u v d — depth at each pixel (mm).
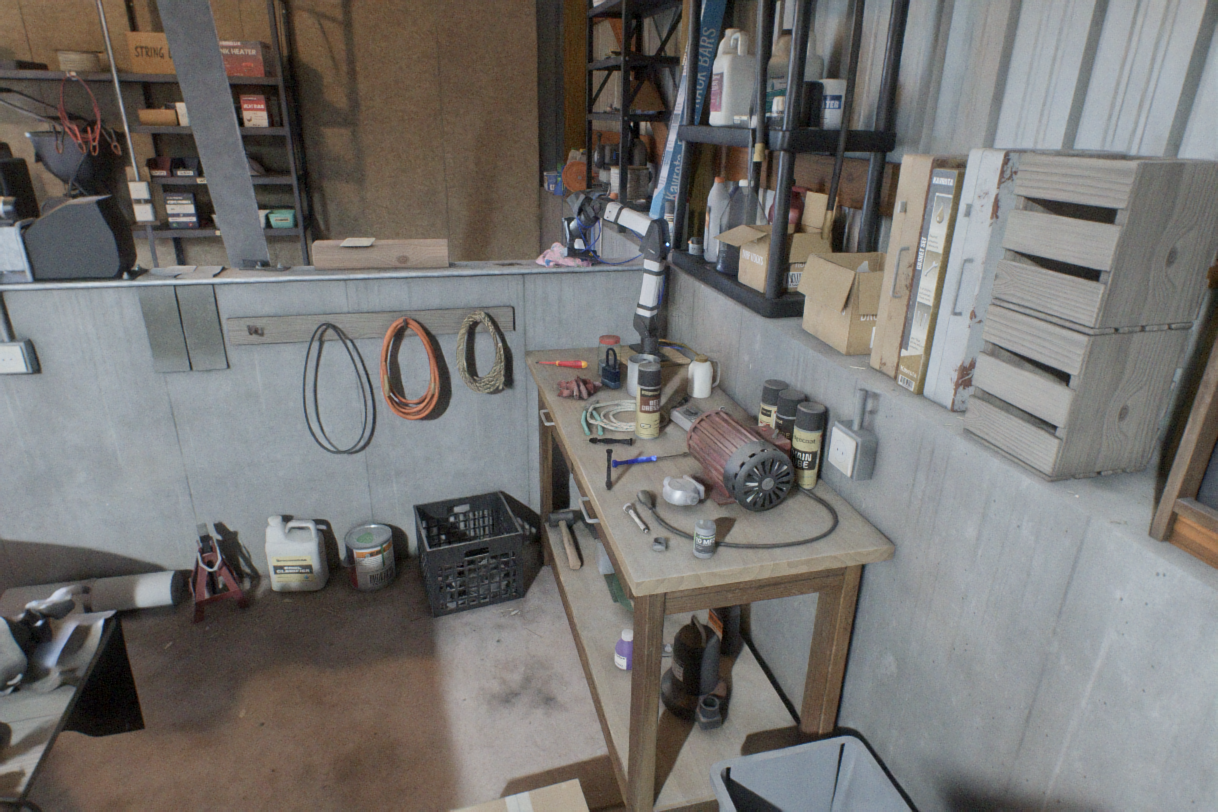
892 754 1574
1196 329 1273
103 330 2347
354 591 2717
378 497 2795
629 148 3932
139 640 2447
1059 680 1125
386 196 5252
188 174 4449
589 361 2573
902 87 1985
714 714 1847
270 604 2637
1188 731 933
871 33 2094
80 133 4179
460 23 4968
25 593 2478
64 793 1899
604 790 1938
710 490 1682
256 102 4434
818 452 1688
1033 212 1126
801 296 2078
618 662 2071
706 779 1740
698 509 1619
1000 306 1210
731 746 1832
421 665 2361
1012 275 1173
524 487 2935
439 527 2830
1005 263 1185
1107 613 1035
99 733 1466
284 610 2607
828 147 1893
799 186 2300
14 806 988
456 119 5181
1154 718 977
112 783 1929
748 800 1603
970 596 1303
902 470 1466
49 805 1866
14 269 2254
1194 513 935
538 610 2633
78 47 4503
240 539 2719
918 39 1905
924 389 1473
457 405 2737
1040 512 1137
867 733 1664
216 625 2524
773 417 1811
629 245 3253
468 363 2688
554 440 2891
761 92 1898
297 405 2589
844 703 1752
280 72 4337
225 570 2580
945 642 1378
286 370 2536
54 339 2322
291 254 5237
